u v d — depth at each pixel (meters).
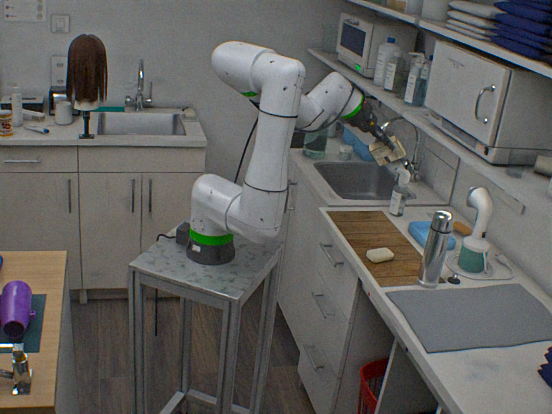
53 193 2.765
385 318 1.846
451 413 1.465
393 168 2.826
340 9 3.270
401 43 2.644
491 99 1.688
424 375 1.604
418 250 2.085
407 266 1.970
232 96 3.336
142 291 1.818
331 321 2.249
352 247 2.051
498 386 1.444
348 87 1.959
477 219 1.939
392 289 1.829
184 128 2.962
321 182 2.562
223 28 3.159
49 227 2.831
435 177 2.605
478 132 1.757
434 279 1.840
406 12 2.261
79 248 2.919
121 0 2.961
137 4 2.991
